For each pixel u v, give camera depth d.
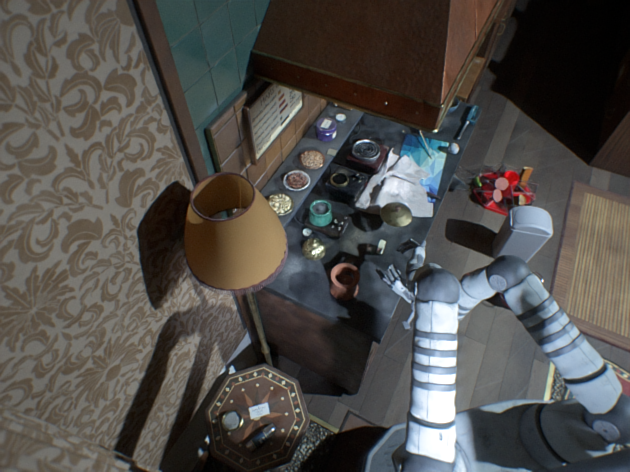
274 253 1.020
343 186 1.796
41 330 0.808
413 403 0.924
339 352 1.812
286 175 1.429
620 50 3.775
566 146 3.332
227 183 1.040
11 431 0.364
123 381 1.131
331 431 2.133
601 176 3.143
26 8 0.574
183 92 0.902
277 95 1.246
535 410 1.133
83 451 0.560
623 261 2.703
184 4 0.819
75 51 0.659
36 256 0.731
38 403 0.875
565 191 3.057
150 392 1.287
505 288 1.055
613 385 0.967
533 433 1.104
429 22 0.964
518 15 4.510
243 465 1.544
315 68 1.030
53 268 0.774
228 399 1.678
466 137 2.073
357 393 2.141
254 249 0.962
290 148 1.504
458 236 2.826
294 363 2.326
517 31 4.325
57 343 0.859
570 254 2.735
